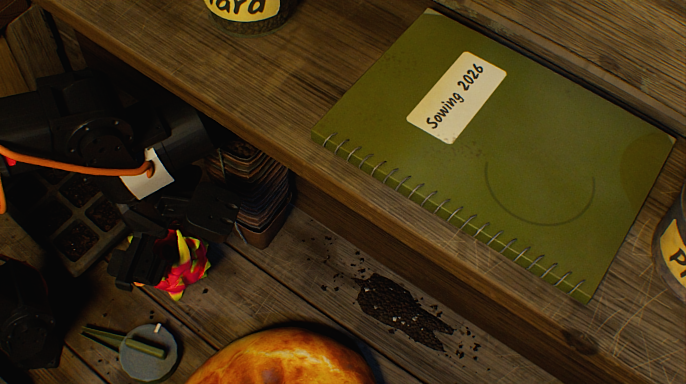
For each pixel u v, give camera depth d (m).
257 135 0.504
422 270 0.856
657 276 0.442
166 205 0.716
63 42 1.197
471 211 0.454
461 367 0.842
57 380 0.825
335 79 0.529
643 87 0.505
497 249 0.449
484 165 0.473
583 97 0.506
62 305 0.879
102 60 1.041
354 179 0.481
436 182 0.466
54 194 0.909
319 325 0.872
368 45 0.547
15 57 1.153
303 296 0.894
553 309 0.430
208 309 0.881
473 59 0.524
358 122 0.492
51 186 0.916
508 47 0.548
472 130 0.489
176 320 0.873
